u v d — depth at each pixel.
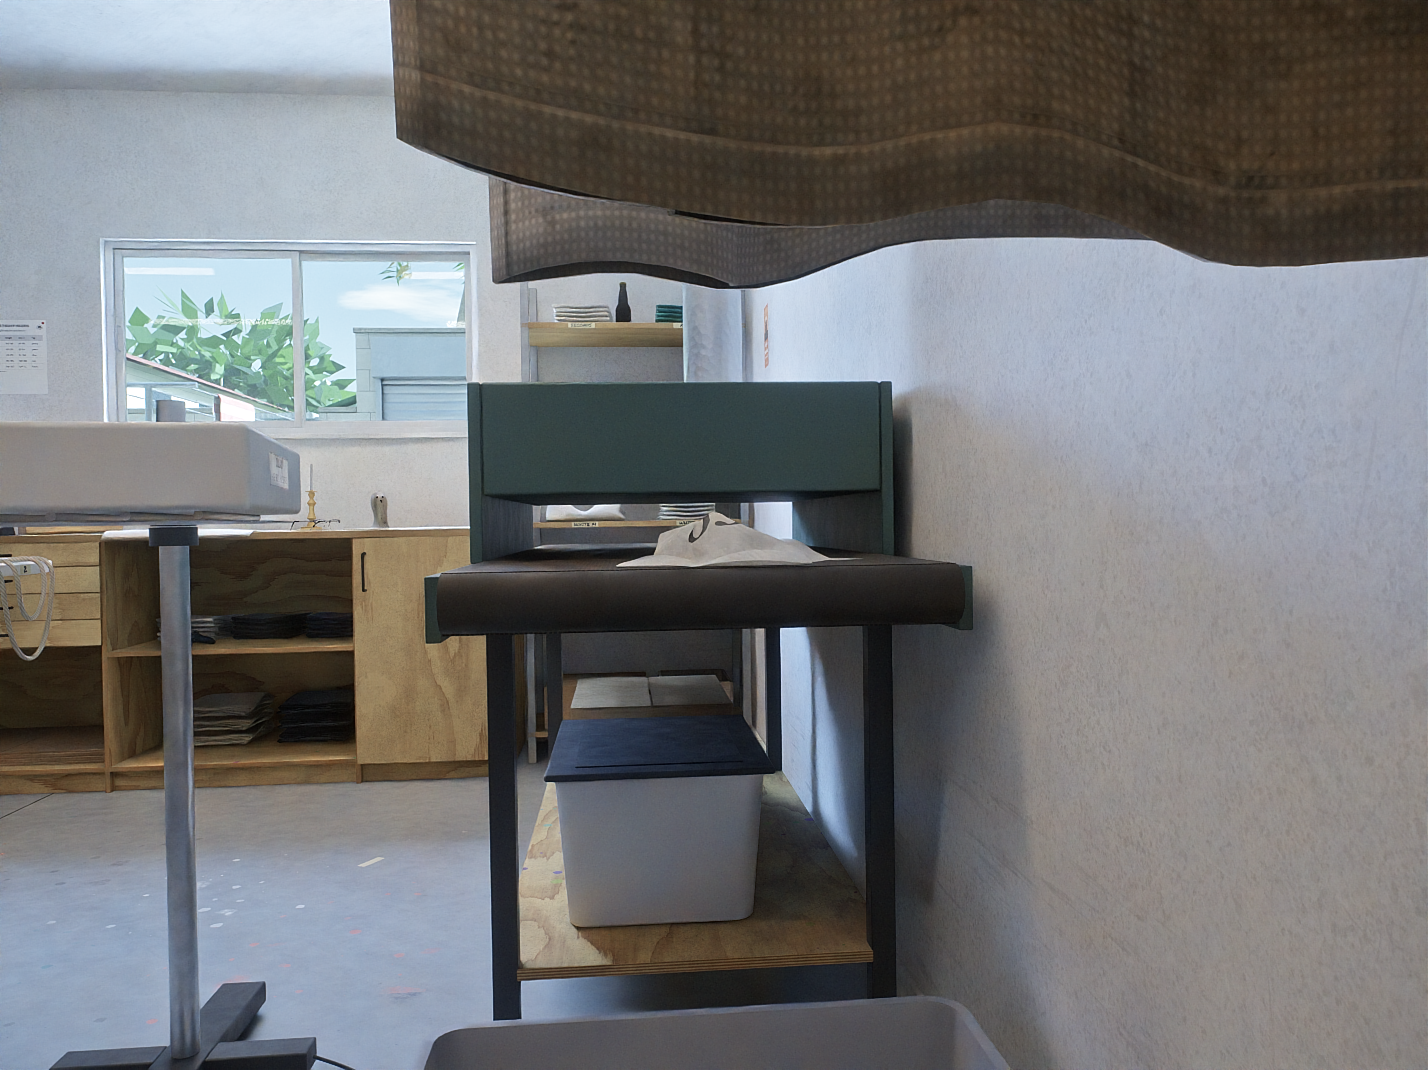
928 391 1.745
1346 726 0.744
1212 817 0.916
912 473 1.850
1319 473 0.768
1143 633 1.033
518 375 4.486
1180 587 0.963
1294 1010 0.807
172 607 1.712
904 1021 1.299
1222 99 0.199
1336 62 0.199
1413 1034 0.685
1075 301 1.175
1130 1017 1.074
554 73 0.184
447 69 0.181
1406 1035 0.691
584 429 1.791
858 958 1.705
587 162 0.185
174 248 4.382
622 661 4.544
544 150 0.183
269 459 1.233
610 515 4.103
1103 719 1.123
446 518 4.466
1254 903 0.857
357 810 3.423
